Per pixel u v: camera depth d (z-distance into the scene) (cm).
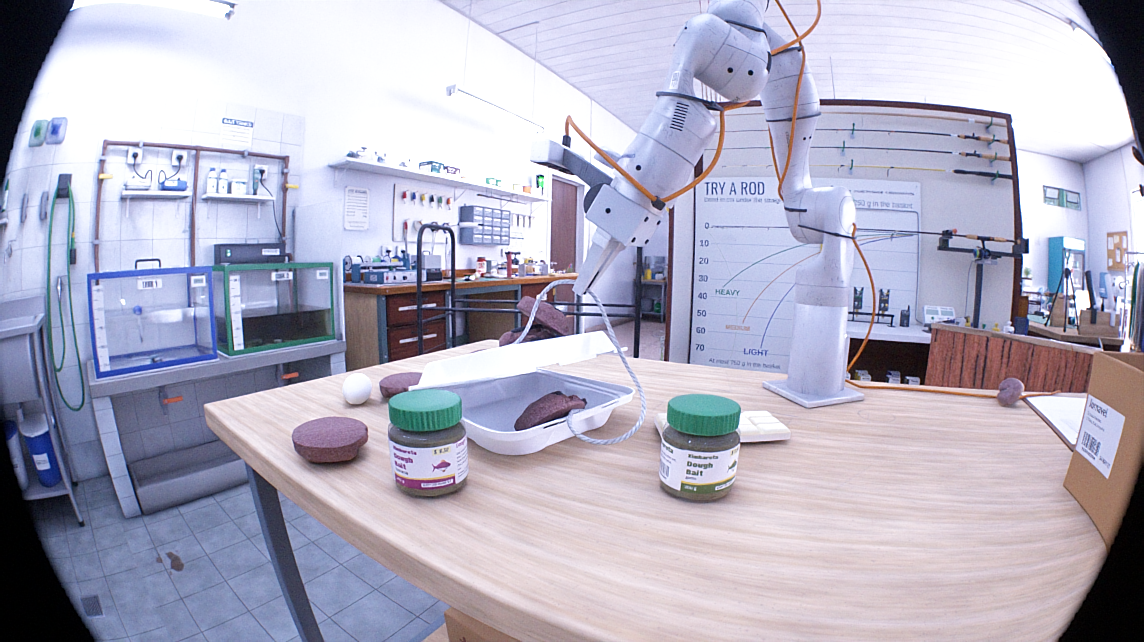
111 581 68.9
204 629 76.1
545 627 22.5
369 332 250.6
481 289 324.2
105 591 61.6
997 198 164.1
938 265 185.6
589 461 45.0
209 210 190.1
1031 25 180.8
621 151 703.8
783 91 56.2
